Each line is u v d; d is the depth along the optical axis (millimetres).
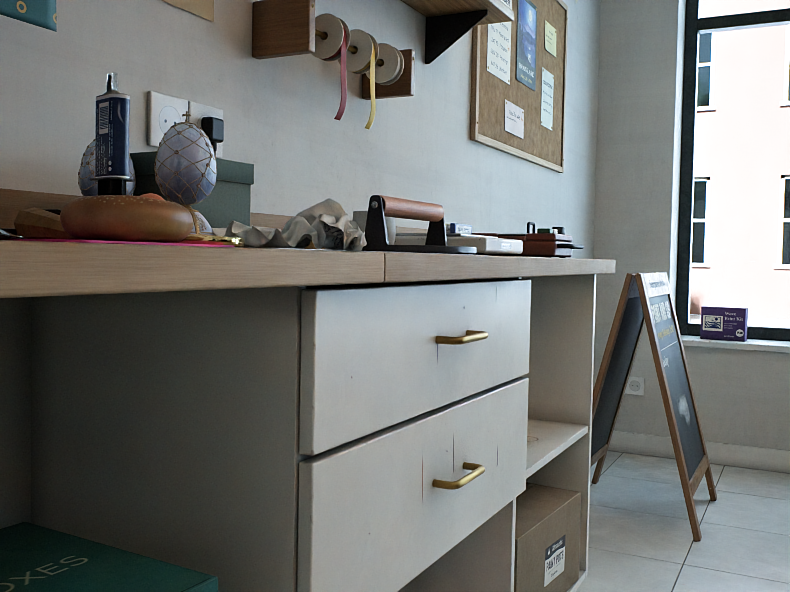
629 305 2774
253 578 874
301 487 846
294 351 841
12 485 1009
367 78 1791
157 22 1238
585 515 2030
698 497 3060
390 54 1660
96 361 974
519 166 2794
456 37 2043
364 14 1802
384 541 991
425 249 1192
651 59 3654
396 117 1958
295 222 857
